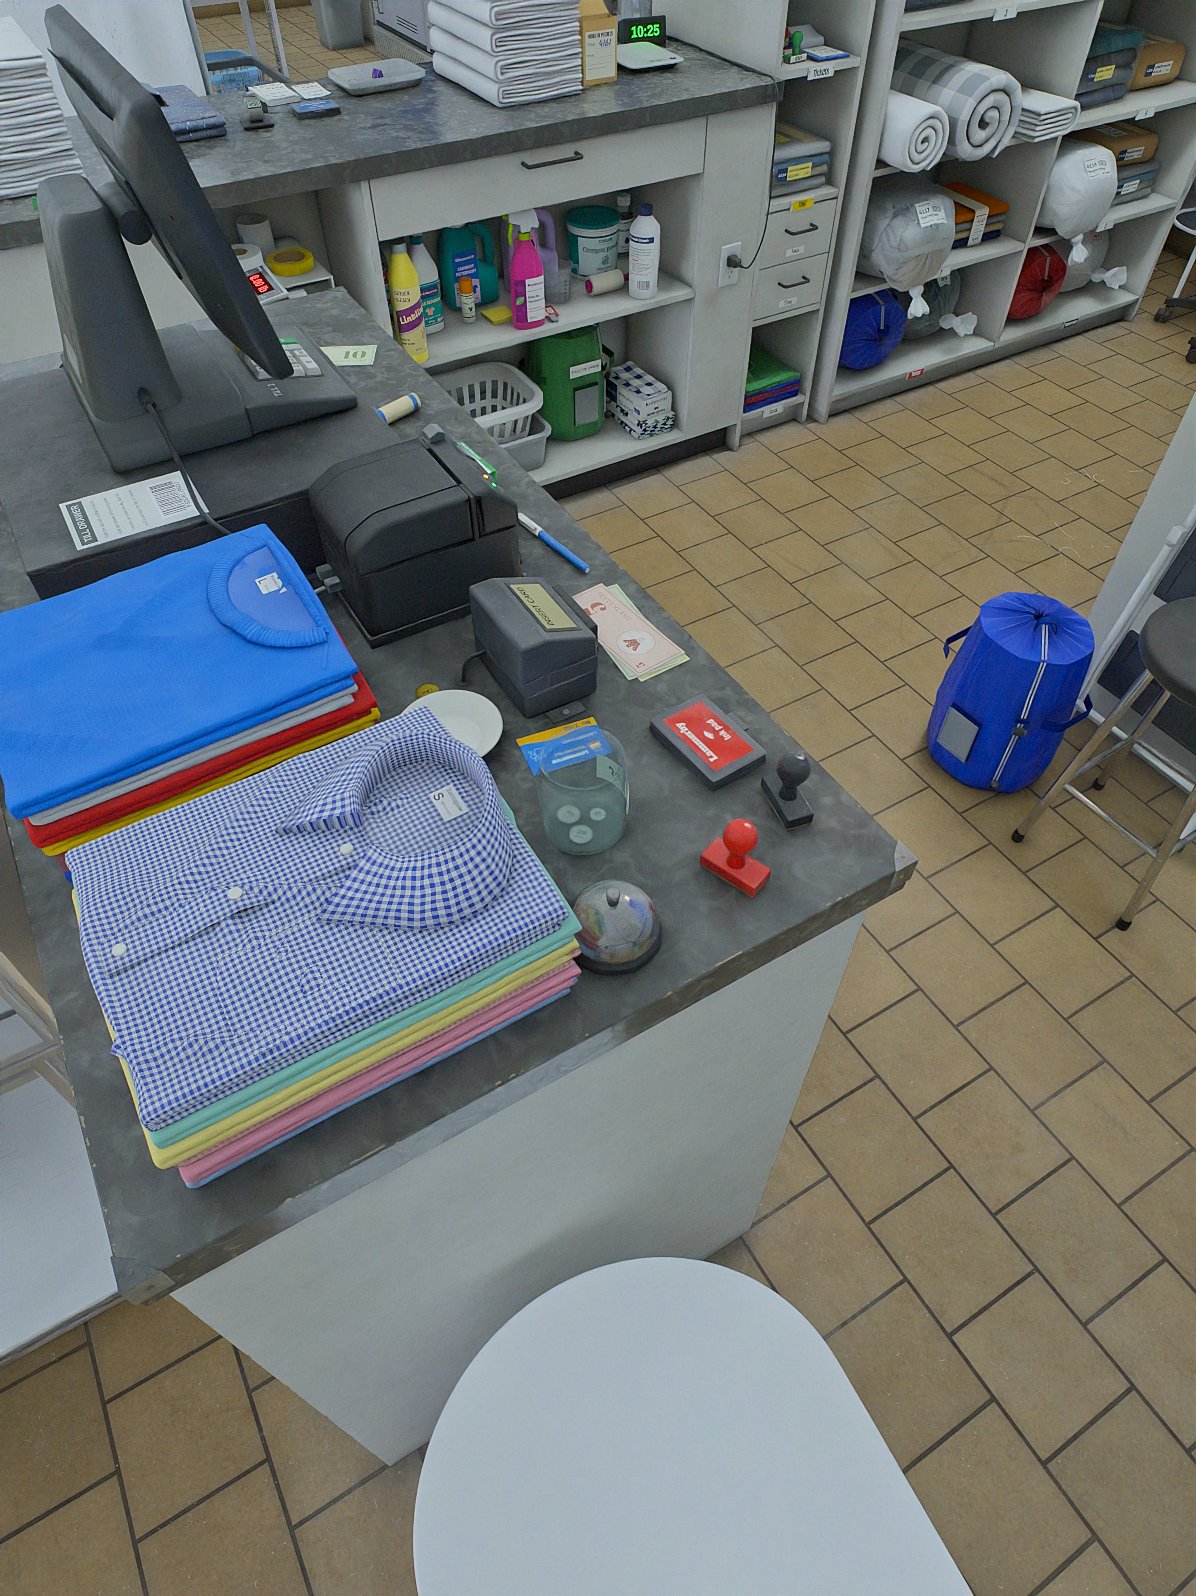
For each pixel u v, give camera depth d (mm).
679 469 3316
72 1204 1518
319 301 1695
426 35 6187
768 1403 1036
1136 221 3861
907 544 3032
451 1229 945
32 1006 957
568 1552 955
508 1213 999
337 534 1037
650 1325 1085
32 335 2097
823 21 2760
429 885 700
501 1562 950
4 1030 1013
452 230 2647
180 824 774
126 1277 671
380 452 1093
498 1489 988
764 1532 965
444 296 2790
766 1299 1102
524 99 2427
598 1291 1108
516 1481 993
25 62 1893
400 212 2316
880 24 2675
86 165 2156
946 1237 1701
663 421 3193
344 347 1579
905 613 2813
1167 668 1755
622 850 912
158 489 1108
